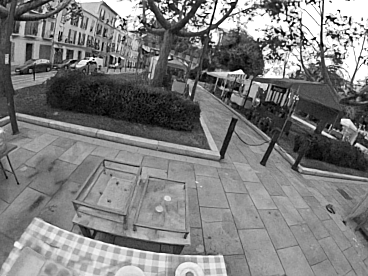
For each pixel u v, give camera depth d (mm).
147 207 947
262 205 1841
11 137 1610
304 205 1959
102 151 2116
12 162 1242
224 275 427
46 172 1381
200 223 1426
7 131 1686
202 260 476
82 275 308
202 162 2542
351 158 3956
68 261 327
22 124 2035
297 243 1286
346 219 1577
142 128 2944
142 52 26002
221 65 26344
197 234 1297
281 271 978
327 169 3408
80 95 2724
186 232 764
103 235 1038
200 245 1190
